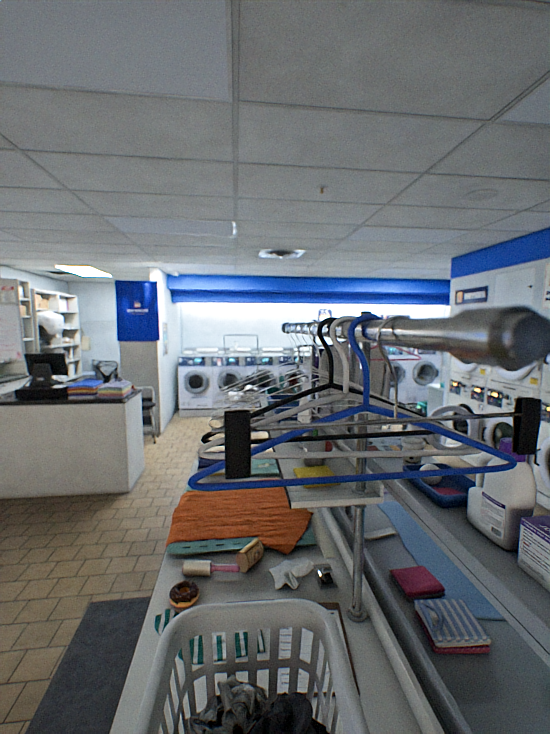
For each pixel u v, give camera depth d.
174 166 2.258
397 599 1.278
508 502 0.831
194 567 1.381
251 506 1.871
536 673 1.007
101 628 2.211
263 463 2.475
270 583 1.355
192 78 1.445
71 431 3.877
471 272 4.802
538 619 0.601
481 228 3.657
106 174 2.382
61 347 6.911
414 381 7.901
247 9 1.135
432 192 2.680
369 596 1.199
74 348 7.705
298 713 0.673
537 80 1.458
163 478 4.408
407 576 1.345
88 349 7.803
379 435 0.592
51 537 3.175
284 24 1.191
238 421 0.302
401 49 1.297
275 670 0.881
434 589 1.285
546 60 1.348
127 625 2.233
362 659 1.047
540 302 3.734
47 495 3.929
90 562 2.842
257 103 1.610
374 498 1.110
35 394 3.874
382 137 1.902
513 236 3.976
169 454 5.229
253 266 6.050
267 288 7.216
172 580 1.369
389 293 7.849
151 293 5.878
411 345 0.290
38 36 1.237
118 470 3.989
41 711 1.738
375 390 2.444
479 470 0.447
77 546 3.047
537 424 0.366
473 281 4.782
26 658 2.022
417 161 2.177
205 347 8.801
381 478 0.428
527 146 1.991
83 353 8.477
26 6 1.121
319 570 1.366
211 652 0.869
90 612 2.337
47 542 3.101
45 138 1.925
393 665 1.014
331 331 0.479
